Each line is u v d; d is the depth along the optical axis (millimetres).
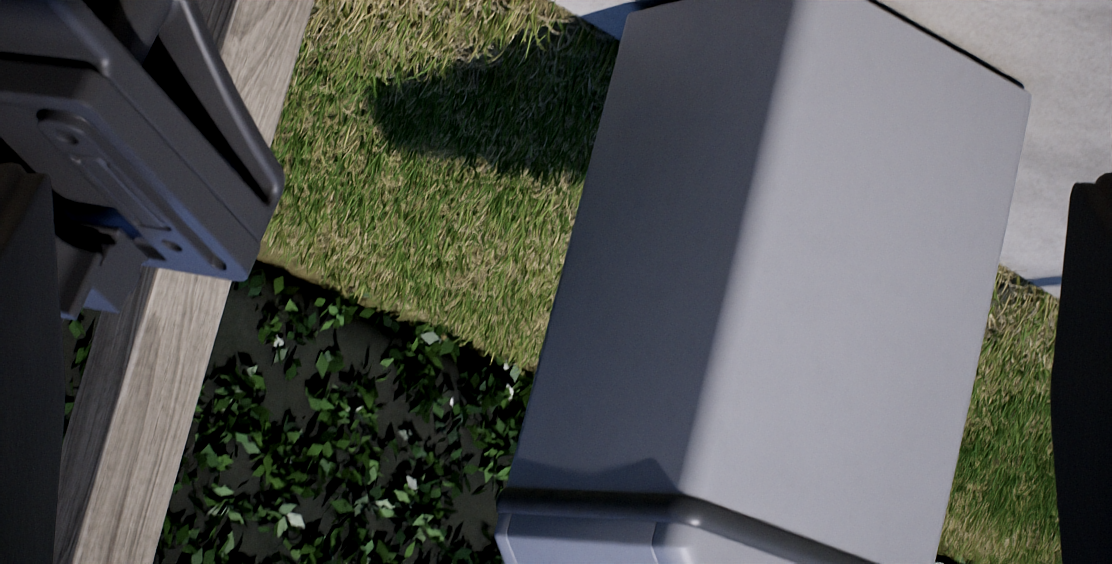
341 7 2992
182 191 327
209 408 4558
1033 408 4193
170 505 4495
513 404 5095
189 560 4497
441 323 4750
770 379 2446
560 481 2568
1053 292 3516
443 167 3667
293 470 4640
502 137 3436
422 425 4913
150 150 319
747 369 2429
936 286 2591
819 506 2477
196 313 2341
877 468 2527
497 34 2978
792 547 2444
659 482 2425
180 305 2328
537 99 3196
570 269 2694
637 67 2724
